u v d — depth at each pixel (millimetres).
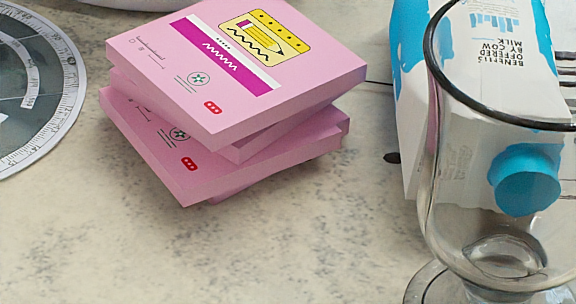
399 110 609
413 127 588
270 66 601
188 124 581
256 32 618
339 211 607
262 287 573
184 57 604
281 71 599
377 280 578
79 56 676
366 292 573
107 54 615
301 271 581
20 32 688
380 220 604
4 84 659
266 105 582
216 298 568
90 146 633
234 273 579
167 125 615
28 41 683
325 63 604
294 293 572
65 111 646
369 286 576
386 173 626
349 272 581
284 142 609
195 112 578
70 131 640
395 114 655
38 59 673
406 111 598
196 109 579
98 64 676
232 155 596
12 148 626
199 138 578
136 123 616
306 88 591
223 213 604
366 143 640
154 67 598
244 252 588
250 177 603
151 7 692
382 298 571
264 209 607
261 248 590
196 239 592
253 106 581
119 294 568
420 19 617
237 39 614
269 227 599
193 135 582
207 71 597
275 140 610
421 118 576
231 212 605
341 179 622
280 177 622
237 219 602
